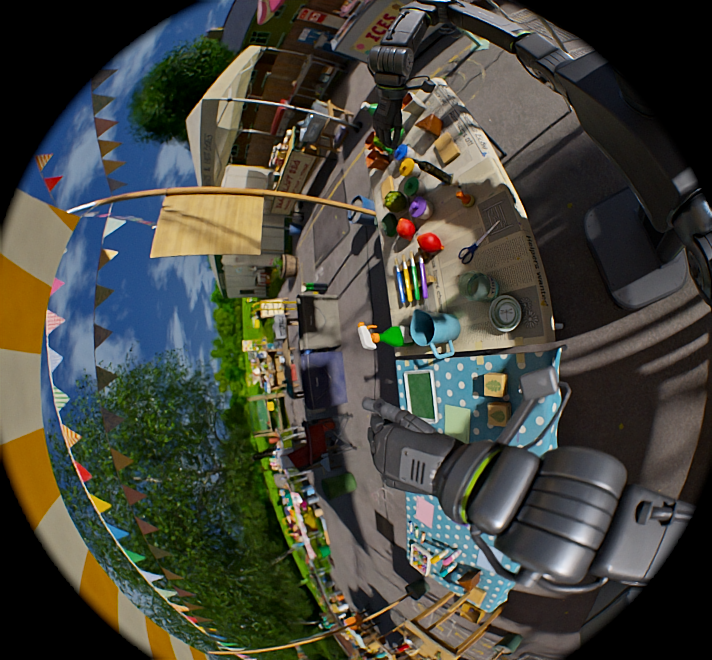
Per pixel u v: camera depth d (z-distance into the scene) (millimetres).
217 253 1067
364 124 2100
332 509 4179
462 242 610
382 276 2136
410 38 125
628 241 346
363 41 833
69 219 339
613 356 582
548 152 637
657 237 190
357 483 2949
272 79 2403
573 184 594
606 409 598
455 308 666
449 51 730
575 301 750
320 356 2861
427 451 154
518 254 460
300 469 2485
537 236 872
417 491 162
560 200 695
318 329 2885
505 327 510
